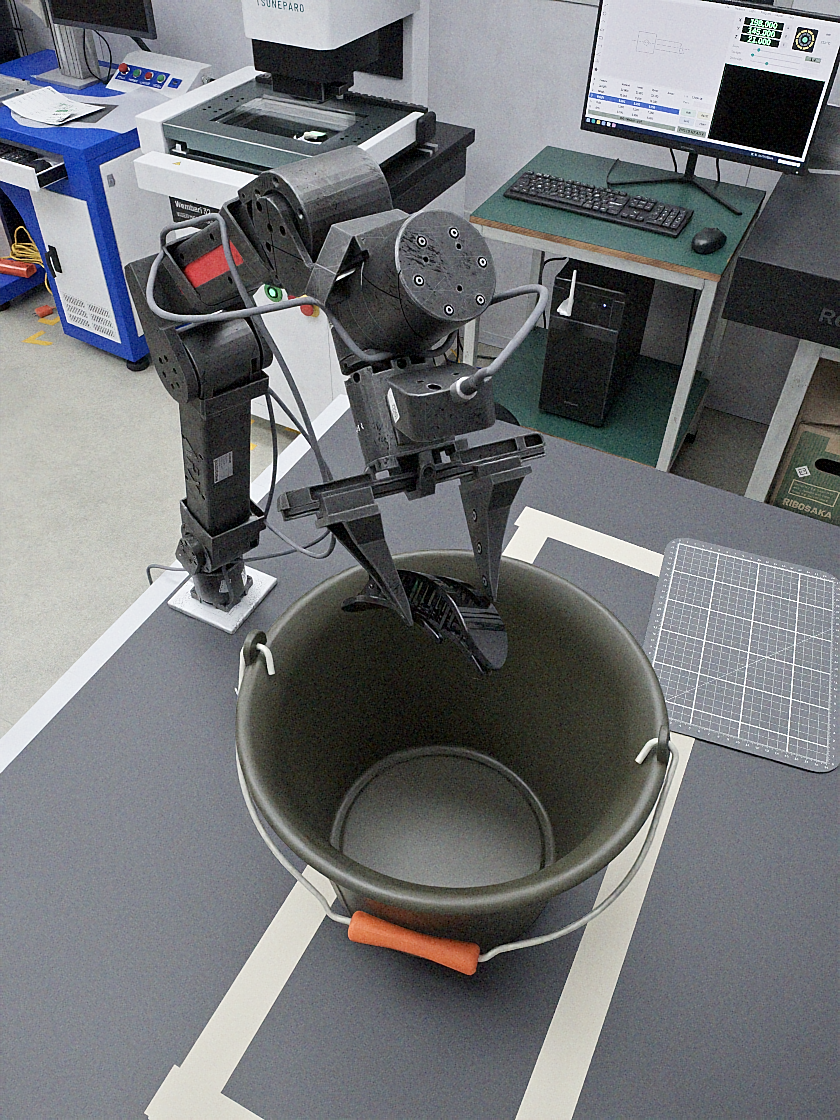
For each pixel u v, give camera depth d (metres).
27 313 3.253
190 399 0.723
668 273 1.938
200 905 0.781
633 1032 0.711
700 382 2.567
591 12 2.298
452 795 0.856
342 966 0.746
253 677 0.669
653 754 0.627
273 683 0.683
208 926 0.768
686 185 2.218
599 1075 0.688
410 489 0.531
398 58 2.353
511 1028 0.712
